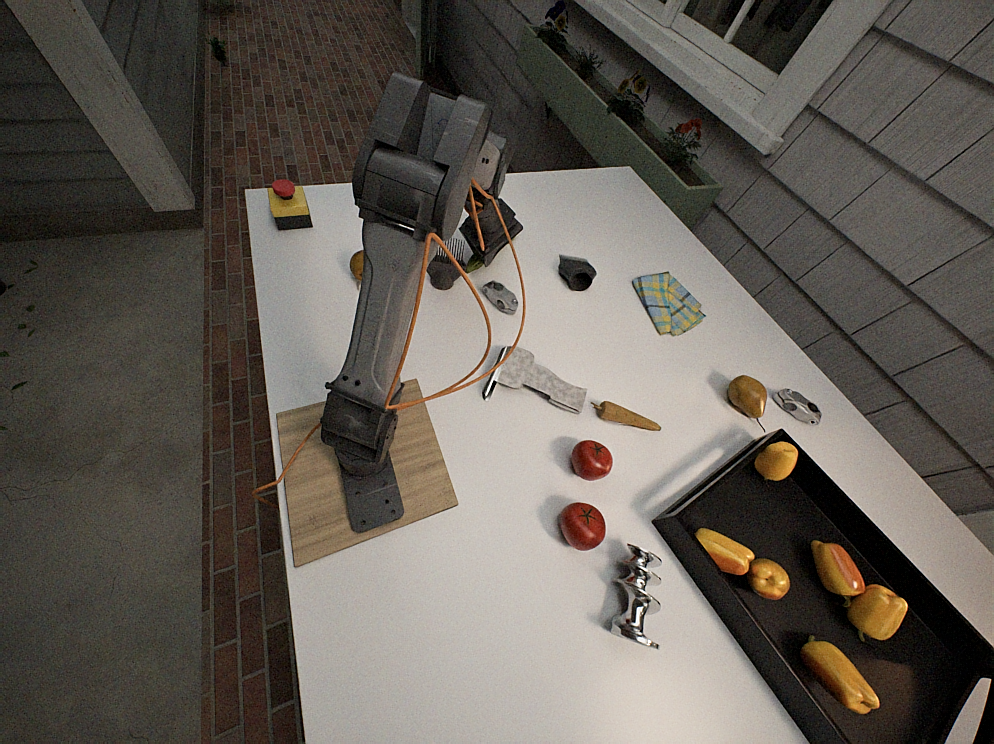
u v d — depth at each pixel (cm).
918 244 79.5
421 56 258.6
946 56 70.3
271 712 96.8
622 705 43.0
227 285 166.3
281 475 47.6
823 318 99.2
